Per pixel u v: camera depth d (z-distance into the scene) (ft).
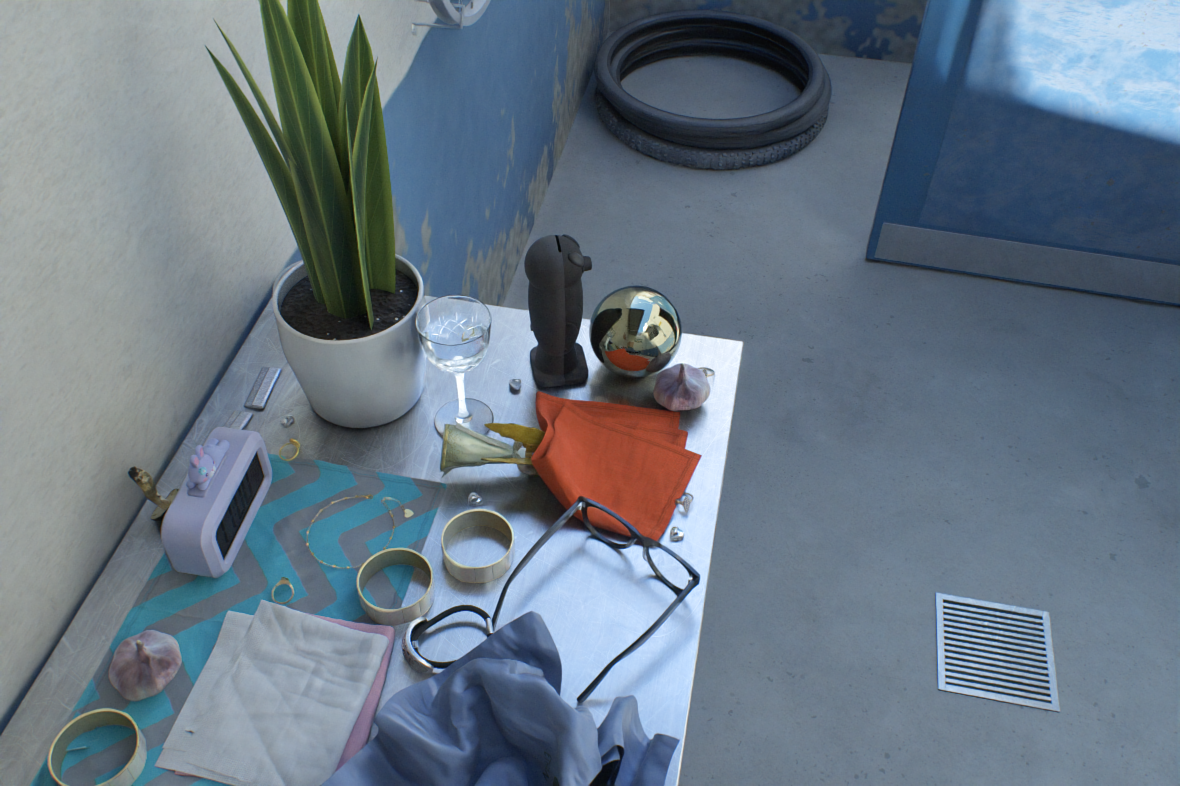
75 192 3.002
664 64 11.022
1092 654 6.407
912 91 7.771
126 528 3.521
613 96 9.778
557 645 3.187
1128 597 6.684
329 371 3.502
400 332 3.497
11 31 2.666
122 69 3.131
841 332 8.300
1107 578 6.778
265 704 3.014
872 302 8.543
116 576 3.335
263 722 2.977
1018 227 8.330
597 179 9.637
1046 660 6.361
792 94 10.656
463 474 3.629
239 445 3.358
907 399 7.819
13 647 3.040
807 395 7.834
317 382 3.560
